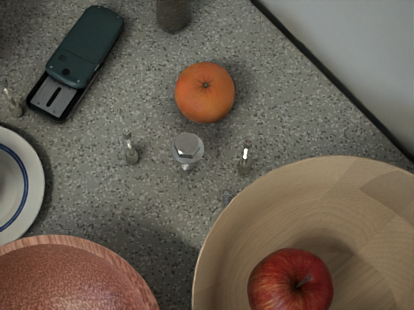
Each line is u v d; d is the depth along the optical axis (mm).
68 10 873
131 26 864
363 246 758
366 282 750
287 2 840
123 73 843
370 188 745
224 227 714
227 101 788
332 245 761
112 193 794
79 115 826
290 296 677
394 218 751
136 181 799
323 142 811
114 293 715
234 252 737
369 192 748
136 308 700
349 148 808
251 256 745
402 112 786
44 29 865
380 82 785
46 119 825
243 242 742
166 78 840
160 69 844
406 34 690
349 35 776
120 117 824
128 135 739
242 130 817
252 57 848
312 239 760
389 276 750
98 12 846
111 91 836
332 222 760
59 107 817
